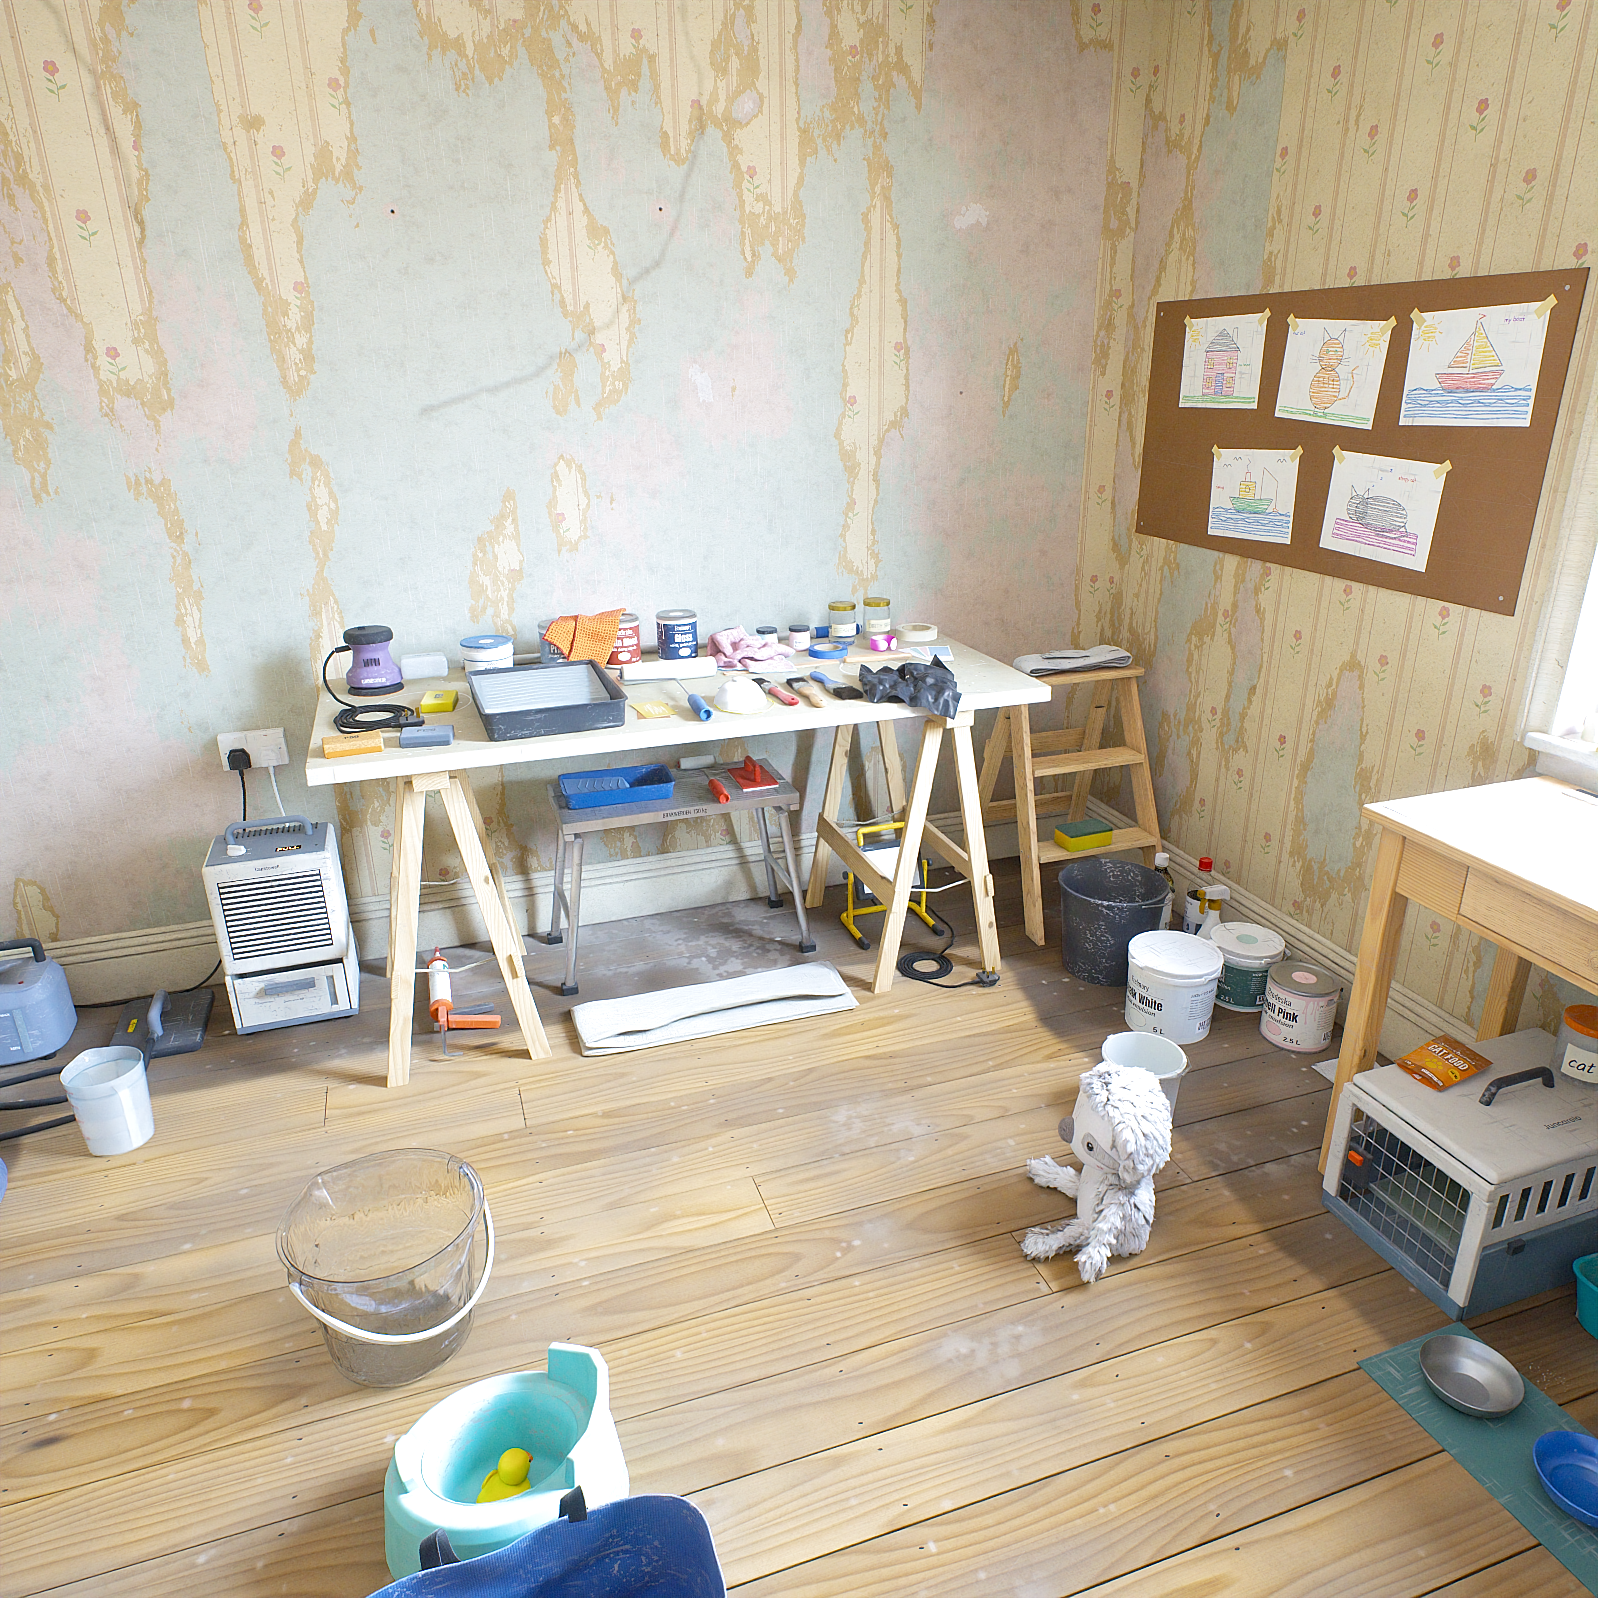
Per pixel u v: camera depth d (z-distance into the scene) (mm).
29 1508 1620
